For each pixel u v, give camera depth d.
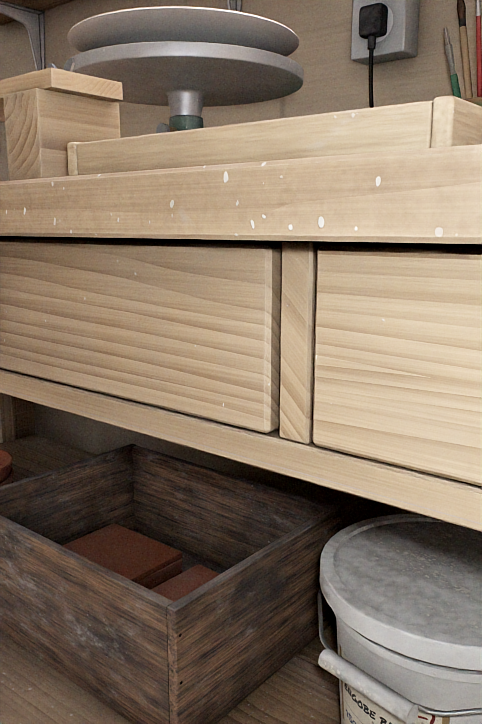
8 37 1.538
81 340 0.462
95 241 0.438
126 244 0.417
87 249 0.442
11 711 0.708
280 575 0.749
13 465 1.436
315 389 0.342
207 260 0.375
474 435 0.291
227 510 0.956
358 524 0.679
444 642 0.487
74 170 0.411
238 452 0.386
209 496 0.975
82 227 0.380
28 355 0.508
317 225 0.280
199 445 0.406
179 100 0.687
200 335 0.388
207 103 0.780
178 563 0.931
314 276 0.340
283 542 0.747
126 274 0.421
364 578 0.581
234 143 0.329
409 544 0.643
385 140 0.278
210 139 0.339
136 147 0.374
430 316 0.296
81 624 0.722
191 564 0.992
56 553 0.731
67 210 0.387
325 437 0.343
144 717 0.674
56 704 0.718
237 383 0.375
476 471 0.293
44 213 0.401
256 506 0.919
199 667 0.654
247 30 0.615
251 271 0.356
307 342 0.345
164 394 0.416
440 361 0.296
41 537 0.761
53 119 0.443
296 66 0.648
